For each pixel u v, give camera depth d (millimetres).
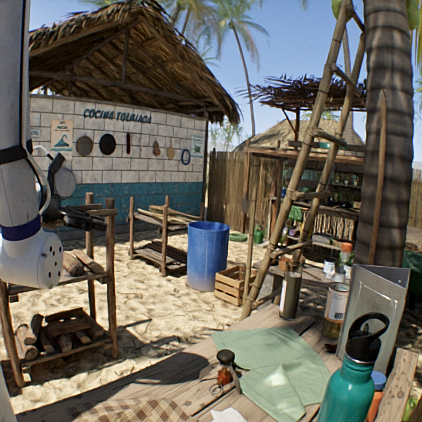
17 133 411
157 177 5997
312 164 4915
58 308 2552
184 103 7234
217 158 6666
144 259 4222
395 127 1141
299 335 855
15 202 442
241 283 2955
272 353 751
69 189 4552
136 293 3104
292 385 603
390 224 1202
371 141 1249
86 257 1921
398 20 1056
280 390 597
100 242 4832
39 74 3984
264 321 933
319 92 1315
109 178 5222
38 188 594
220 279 3101
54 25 3700
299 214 4458
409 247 3635
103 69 7230
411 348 2091
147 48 5781
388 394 549
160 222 3746
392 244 1204
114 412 508
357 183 4498
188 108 7463
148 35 5406
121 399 547
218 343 795
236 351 758
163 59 5991
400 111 1128
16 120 403
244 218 6236
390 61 1107
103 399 540
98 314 2572
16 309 2363
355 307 675
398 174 1162
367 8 1156
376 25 1128
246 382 634
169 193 6286
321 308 2966
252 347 778
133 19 4721
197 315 2754
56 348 1706
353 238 4660
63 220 617
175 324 2555
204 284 3285
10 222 449
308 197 1529
